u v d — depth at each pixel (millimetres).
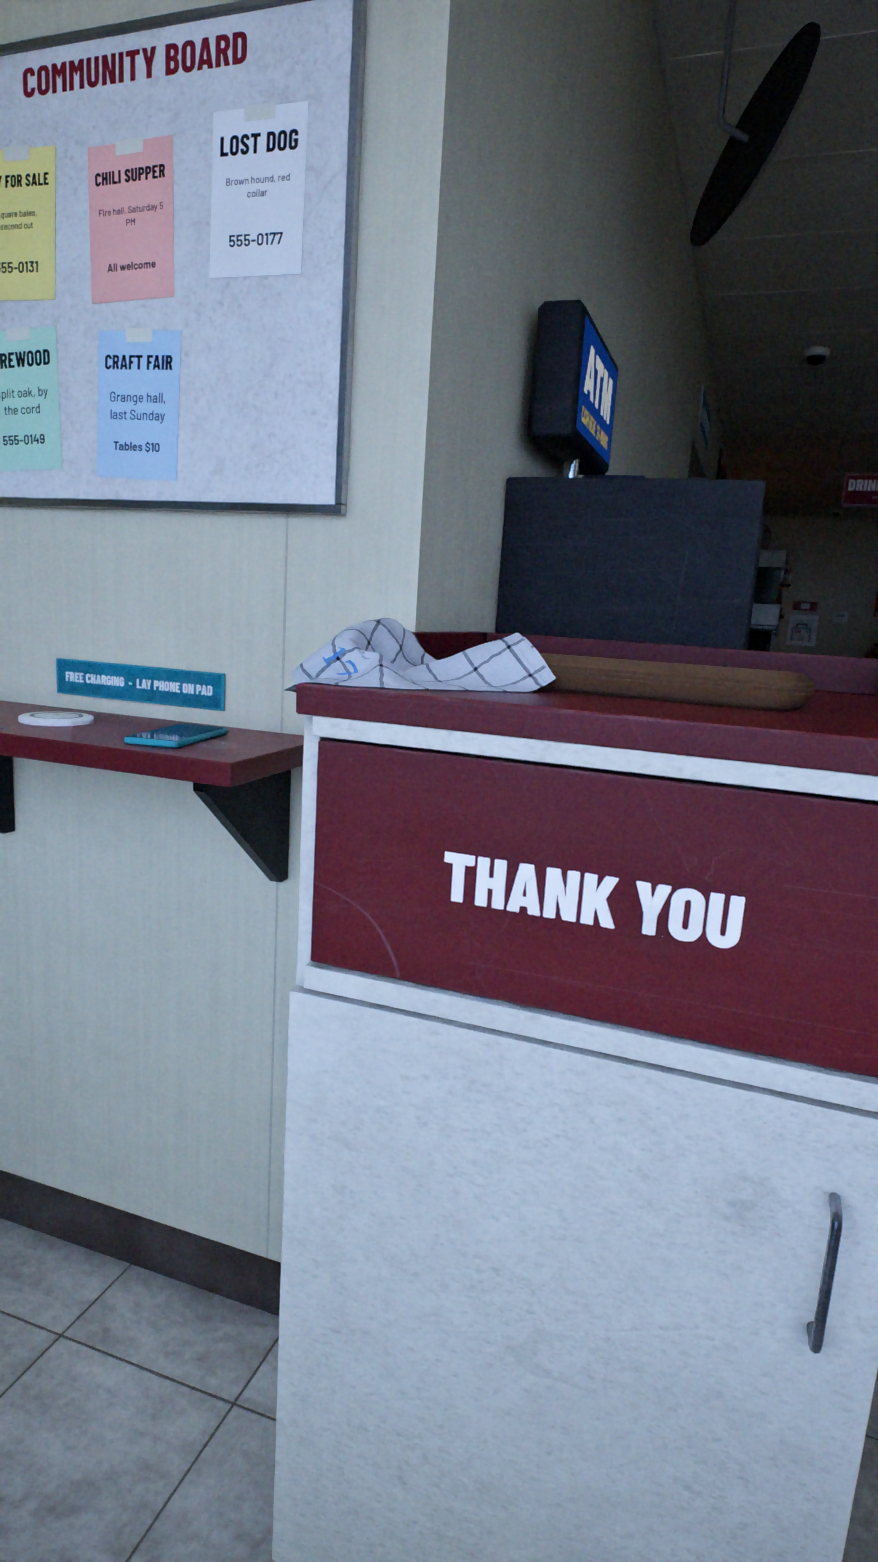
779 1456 827
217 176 1177
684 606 1452
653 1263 838
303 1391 1008
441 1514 971
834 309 4193
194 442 1254
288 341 1183
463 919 849
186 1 1167
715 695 897
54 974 1525
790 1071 767
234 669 1308
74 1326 1433
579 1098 835
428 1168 904
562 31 1511
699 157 2913
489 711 803
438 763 832
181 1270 1535
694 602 1446
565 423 1506
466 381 1275
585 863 800
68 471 1333
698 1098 796
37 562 1395
